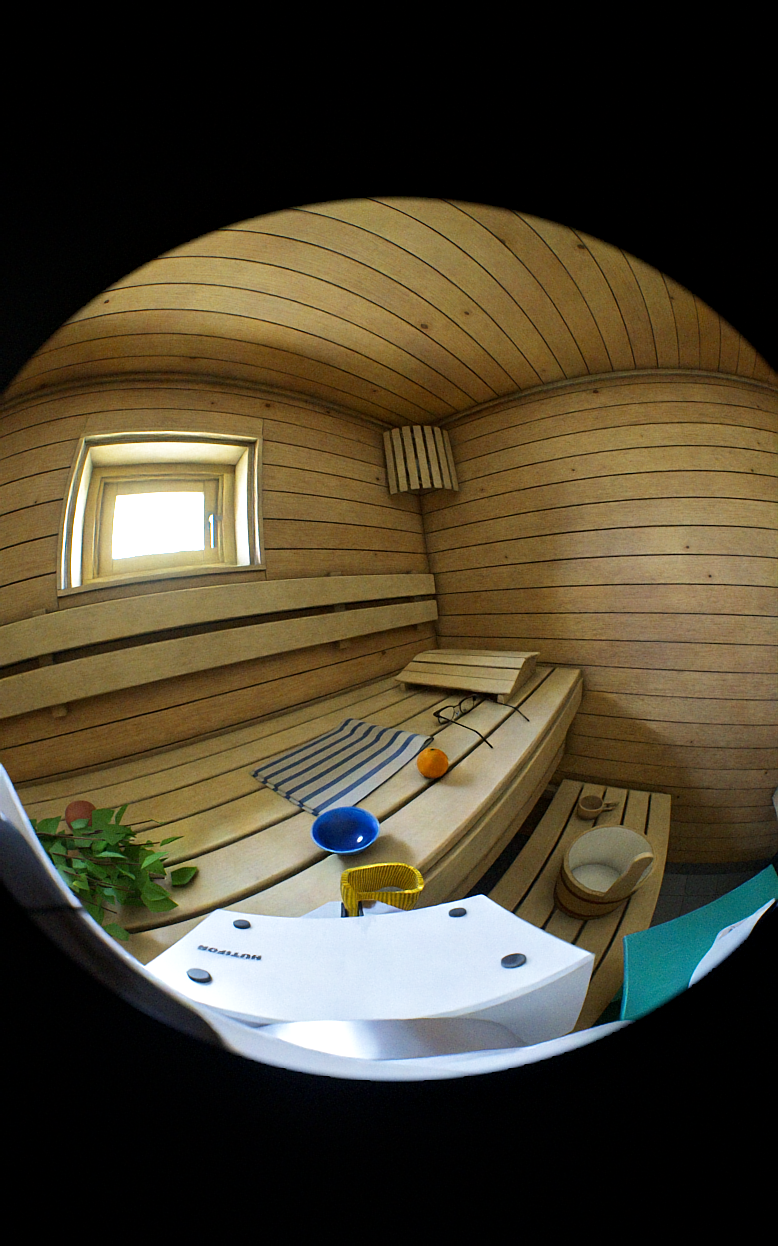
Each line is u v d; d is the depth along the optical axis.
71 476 0.275
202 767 0.452
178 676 0.548
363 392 0.728
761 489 0.254
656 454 0.499
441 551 1.142
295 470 0.731
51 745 0.282
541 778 0.716
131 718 0.456
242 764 0.477
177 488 0.620
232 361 0.422
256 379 0.541
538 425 0.728
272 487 0.688
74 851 0.131
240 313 0.244
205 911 0.150
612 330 0.248
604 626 0.768
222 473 0.691
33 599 0.266
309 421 0.736
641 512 0.603
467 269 0.170
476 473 0.943
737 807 0.376
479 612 1.074
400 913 0.068
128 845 0.173
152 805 0.307
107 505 0.468
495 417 0.818
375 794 0.384
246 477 0.648
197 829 0.279
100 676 0.381
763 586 0.351
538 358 0.494
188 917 0.133
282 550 0.733
